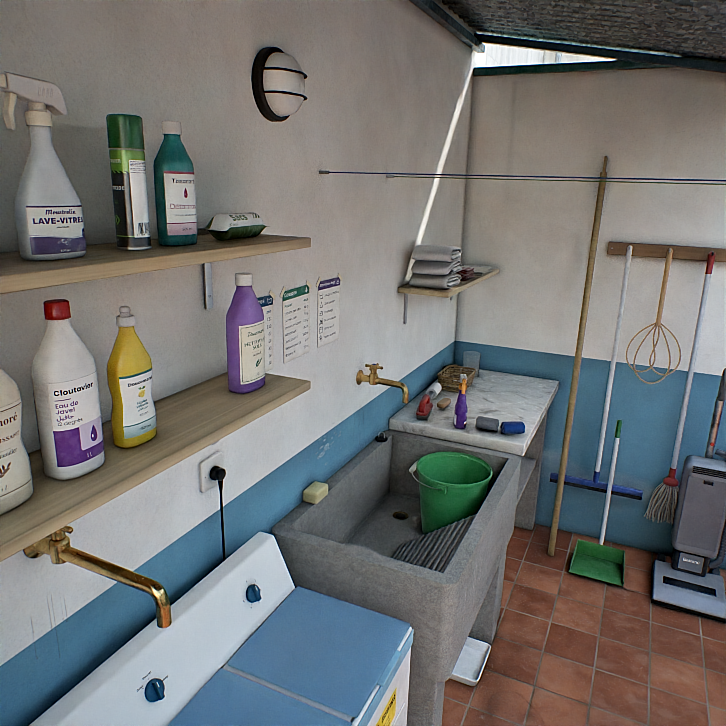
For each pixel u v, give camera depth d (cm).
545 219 303.5
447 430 250.0
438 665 166.3
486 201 313.4
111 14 107.0
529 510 334.9
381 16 201.5
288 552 179.2
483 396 291.3
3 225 94.6
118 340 103.4
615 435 299.4
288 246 129.1
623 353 303.2
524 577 296.6
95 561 102.0
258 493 173.6
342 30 179.9
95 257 92.0
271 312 166.2
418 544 201.9
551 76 287.0
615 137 281.9
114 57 108.8
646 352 298.6
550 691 229.5
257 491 173.0
